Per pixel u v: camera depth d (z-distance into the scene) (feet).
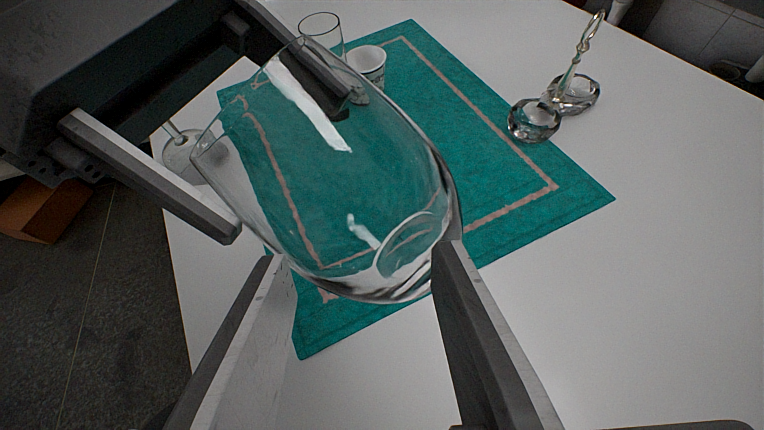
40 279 4.433
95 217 4.919
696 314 0.950
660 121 1.344
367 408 0.919
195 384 0.184
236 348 0.207
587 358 0.922
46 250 4.689
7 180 5.603
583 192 1.193
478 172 1.296
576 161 1.286
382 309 1.049
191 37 0.412
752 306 0.944
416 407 0.906
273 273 0.284
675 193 1.163
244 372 0.207
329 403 0.936
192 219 0.358
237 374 0.197
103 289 4.237
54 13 0.302
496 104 1.488
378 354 0.991
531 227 1.142
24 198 4.661
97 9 0.318
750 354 0.883
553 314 0.995
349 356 0.997
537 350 0.947
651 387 0.869
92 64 0.312
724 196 1.136
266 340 0.249
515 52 1.695
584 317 0.980
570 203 1.175
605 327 0.959
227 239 0.382
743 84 3.167
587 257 1.076
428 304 1.054
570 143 1.337
